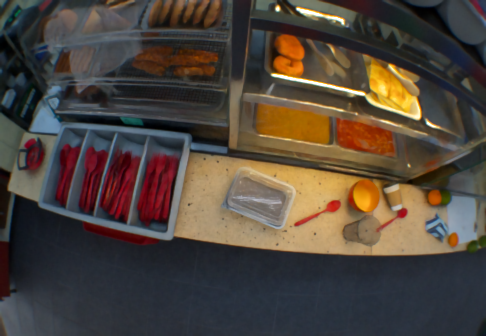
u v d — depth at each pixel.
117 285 1.365
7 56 0.952
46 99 0.658
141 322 1.302
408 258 1.505
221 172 0.752
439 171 1.353
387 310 1.380
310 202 0.738
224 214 0.715
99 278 1.366
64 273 1.344
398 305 1.390
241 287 1.419
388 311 1.377
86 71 0.546
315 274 1.461
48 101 0.668
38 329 1.137
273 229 0.709
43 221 1.440
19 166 0.657
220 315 1.357
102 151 0.712
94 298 1.317
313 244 0.700
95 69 0.551
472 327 1.190
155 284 1.391
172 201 0.620
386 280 1.453
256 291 1.416
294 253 1.500
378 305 1.395
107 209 0.649
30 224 1.418
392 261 1.497
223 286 1.416
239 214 0.717
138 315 1.315
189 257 1.459
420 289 1.425
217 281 1.424
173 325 1.315
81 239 1.434
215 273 1.438
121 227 0.589
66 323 1.219
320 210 0.732
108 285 1.358
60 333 1.177
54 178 0.648
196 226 0.700
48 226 1.433
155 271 1.417
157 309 1.340
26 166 0.685
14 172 0.704
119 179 0.647
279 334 1.330
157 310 1.338
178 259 1.451
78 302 1.291
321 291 1.427
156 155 0.684
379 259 1.501
